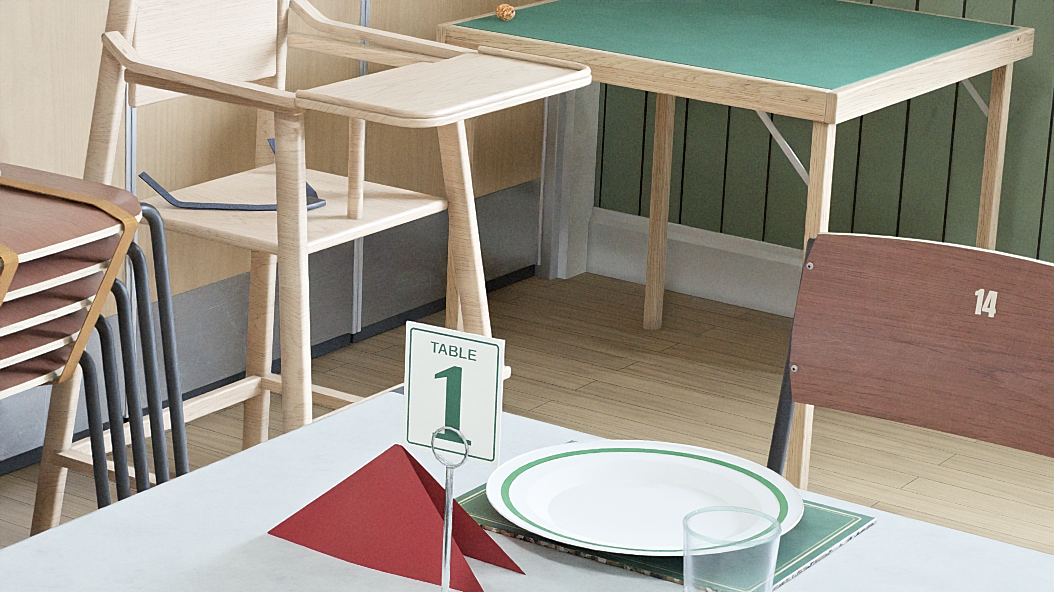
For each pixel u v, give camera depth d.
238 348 4.698
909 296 2.757
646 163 5.453
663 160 5.090
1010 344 2.705
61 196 3.350
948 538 2.168
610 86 5.462
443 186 5.148
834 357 2.799
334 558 2.069
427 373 1.796
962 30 4.607
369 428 2.364
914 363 2.759
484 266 5.325
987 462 4.543
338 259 4.900
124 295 3.481
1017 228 5.018
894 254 2.761
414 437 1.813
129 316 3.492
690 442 4.573
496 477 2.183
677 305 5.367
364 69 4.852
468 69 3.711
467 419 1.790
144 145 4.380
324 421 2.376
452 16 5.061
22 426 4.261
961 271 2.727
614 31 4.453
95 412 3.556
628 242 5.501
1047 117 4.936
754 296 5.358
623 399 4.780
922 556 2.128
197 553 2.066
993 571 2.104
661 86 4.224
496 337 5.105
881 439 4.633
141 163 4.383
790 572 2.070
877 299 2.774
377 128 4.926
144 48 3.721
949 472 4.486
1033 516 4.302
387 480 2.055
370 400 2.438
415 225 5.090
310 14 3.973
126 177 4.354
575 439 2.360
